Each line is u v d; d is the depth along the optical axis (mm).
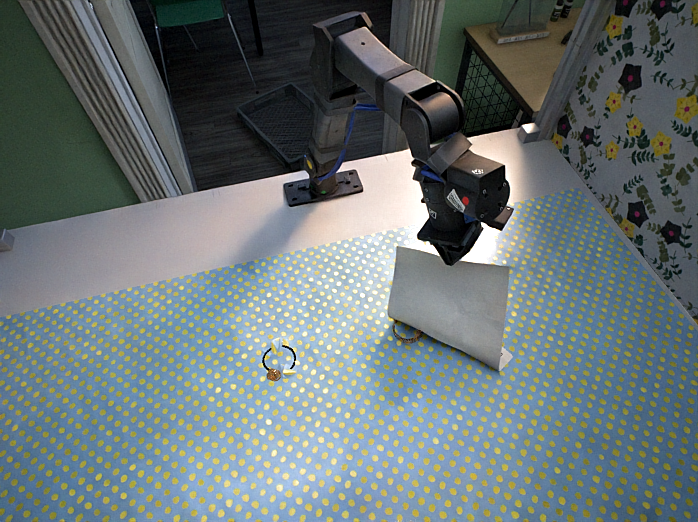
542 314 877
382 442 748
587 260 947
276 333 864
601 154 1002
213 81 2884
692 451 730
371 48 625
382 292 913
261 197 1070
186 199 1076
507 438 747
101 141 1467
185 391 804
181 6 2540
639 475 711
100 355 847
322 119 804
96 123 1381
